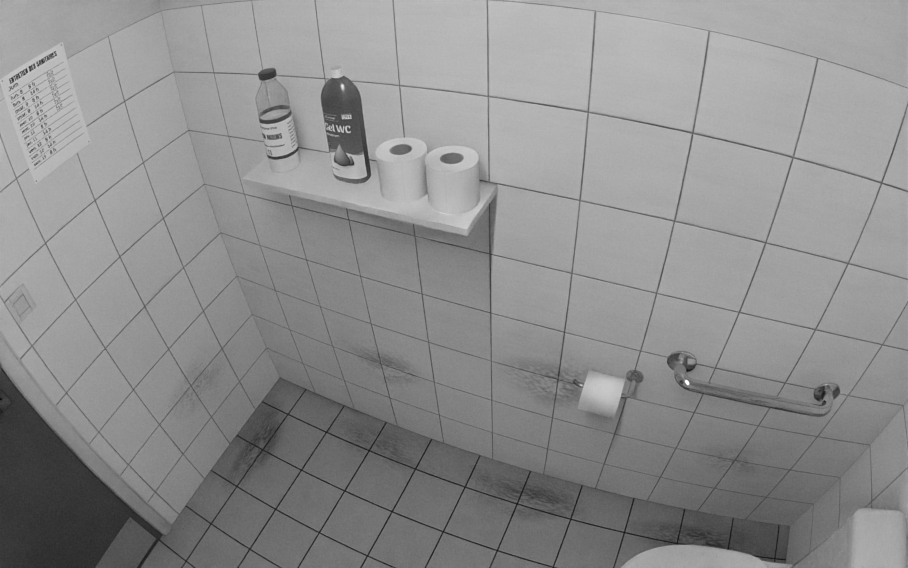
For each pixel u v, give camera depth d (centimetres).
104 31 103.6
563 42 91.7
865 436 118.6
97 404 122.9
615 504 173.8
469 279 136.5
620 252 114.7
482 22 94.8
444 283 140.9
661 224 106.7
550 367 145.9
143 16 114.6
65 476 108.7
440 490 180.0
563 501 175.9
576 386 147.0
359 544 161.0
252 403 201.9
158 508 149.4
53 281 104.8
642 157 99.6
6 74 78.0
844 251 92.8
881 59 69.2
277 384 215.9
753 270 104.3
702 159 95.0
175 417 158.1
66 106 98.8
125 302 132.1
